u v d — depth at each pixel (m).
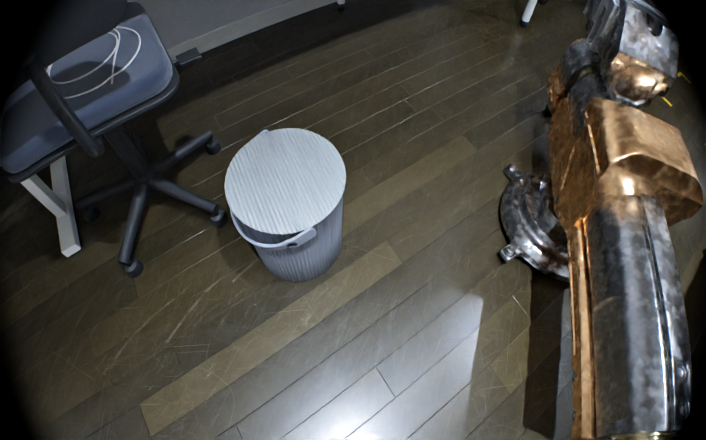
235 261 0.920
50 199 0.865
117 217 0.976
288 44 1.382
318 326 0.844
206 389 0.767
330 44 1.386
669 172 0.536
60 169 1.014
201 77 1.279
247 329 0.836
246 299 0.871
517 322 0.859
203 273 0.901
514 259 0.943
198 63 1.321
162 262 0.913
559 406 0.762
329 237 0.771
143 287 0.877
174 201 1.007
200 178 1.048
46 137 0.521
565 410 0.757
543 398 0.771
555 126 0.935
